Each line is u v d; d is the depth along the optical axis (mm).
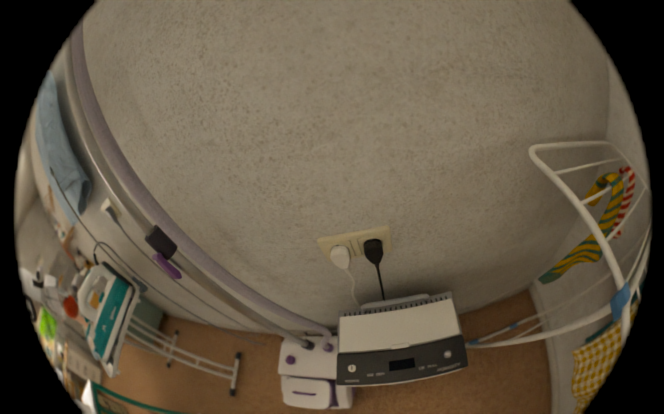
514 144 238
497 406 354
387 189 324
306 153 285
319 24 160
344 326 474
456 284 571
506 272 545
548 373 293
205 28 143
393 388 651
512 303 695
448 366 312
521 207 332
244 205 357
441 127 243
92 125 88
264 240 425
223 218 383
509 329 604
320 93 224
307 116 246
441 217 363
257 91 219
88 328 146
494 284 607
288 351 712
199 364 916
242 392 756
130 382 681
